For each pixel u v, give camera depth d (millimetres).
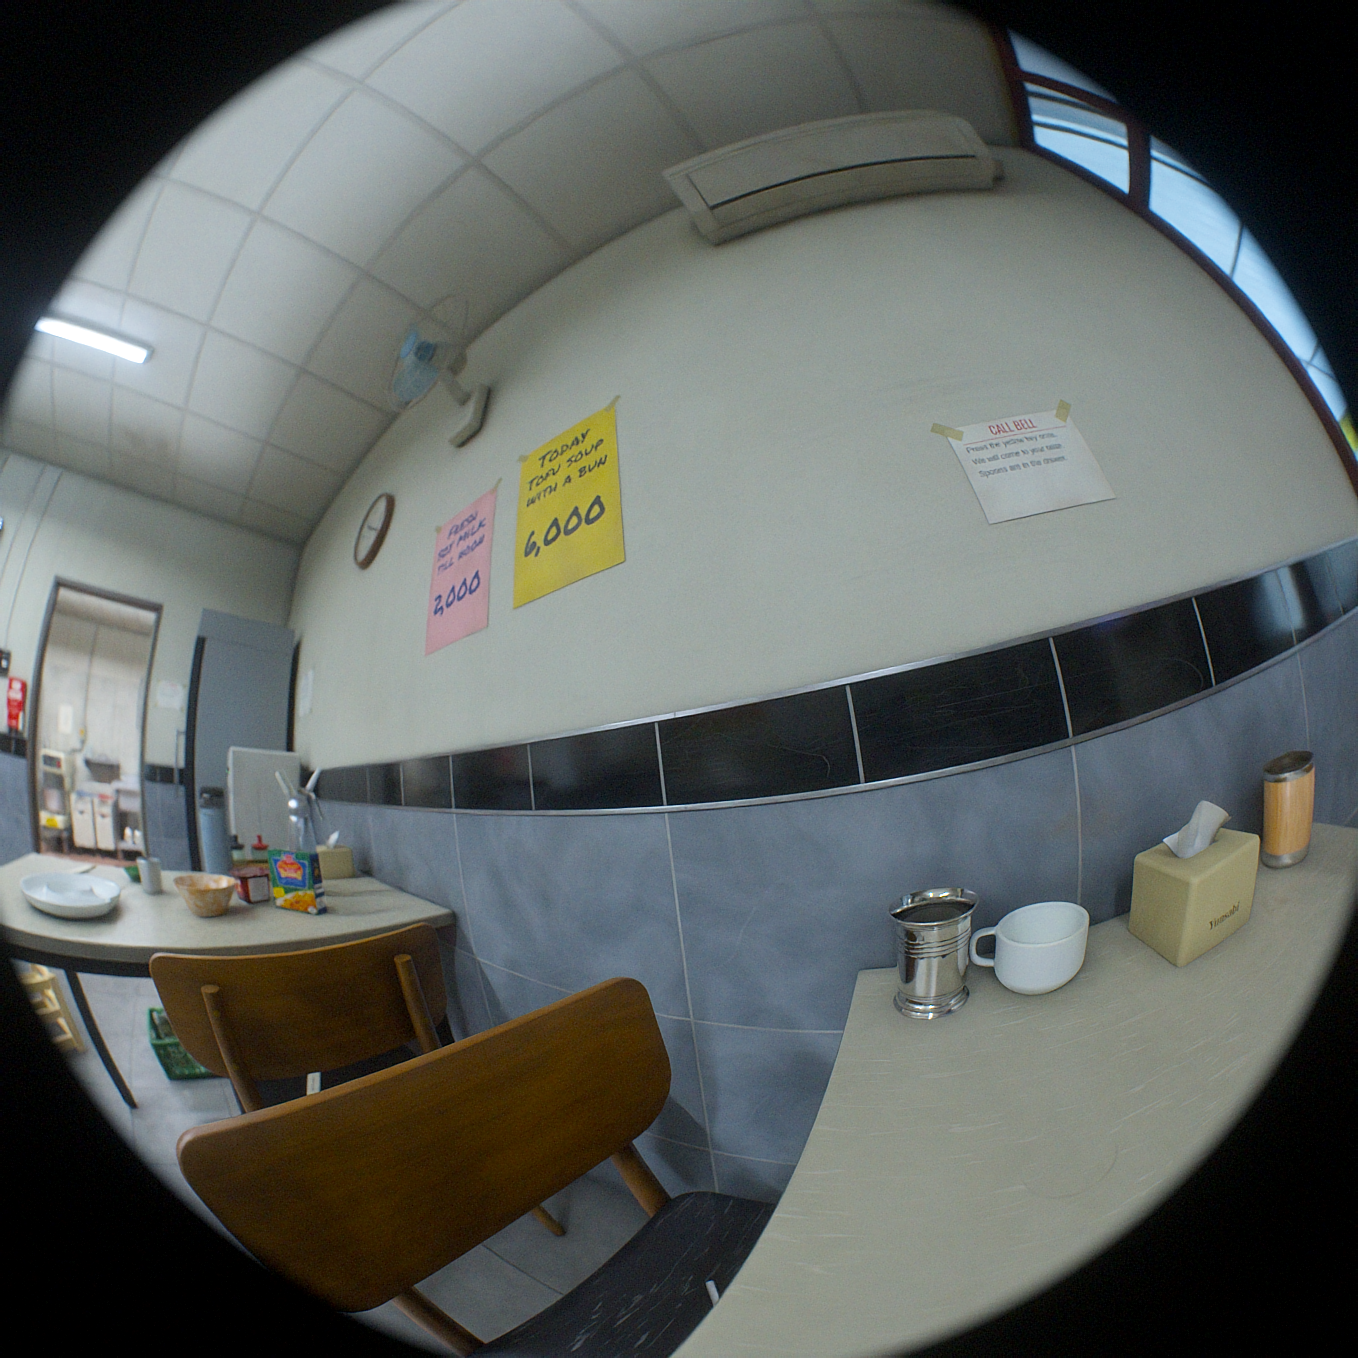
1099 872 261
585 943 558
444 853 757
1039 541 357
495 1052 218
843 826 424
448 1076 177
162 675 1209
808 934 416
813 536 501
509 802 675
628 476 670
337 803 1129
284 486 1660
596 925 554
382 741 976
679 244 773
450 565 908
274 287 603
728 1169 356
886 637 441
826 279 541
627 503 659
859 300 504
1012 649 360
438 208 652
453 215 703
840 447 497
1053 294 315
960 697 384
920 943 267
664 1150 414
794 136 390
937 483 428
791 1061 381
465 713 784
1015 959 222
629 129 517
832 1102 176
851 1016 285
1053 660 334
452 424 1004
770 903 446
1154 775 243
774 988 419
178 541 1310
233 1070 118
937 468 429
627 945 524
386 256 755
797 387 541
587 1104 239
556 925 590
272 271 532
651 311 746
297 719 1595
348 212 497
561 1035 267
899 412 459
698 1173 373
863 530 470
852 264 517
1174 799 220
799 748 464
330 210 447
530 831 642
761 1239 66
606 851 565
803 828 445
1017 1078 122
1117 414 285
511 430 901
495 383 1030
